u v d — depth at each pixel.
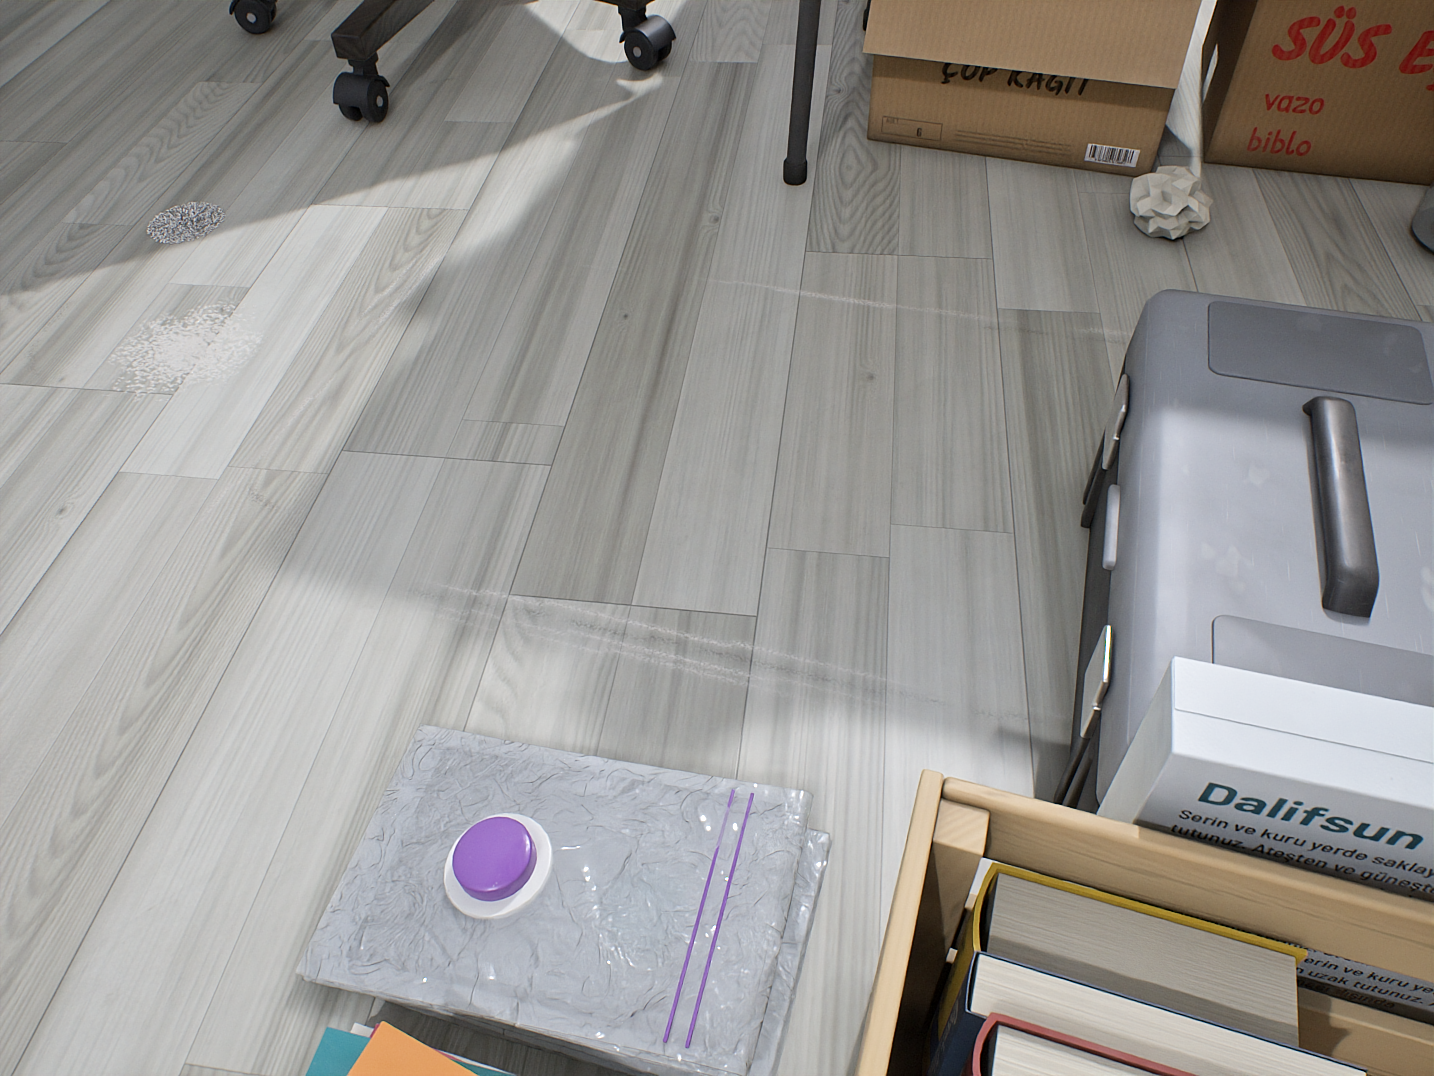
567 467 0.903
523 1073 0.581
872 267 1.080
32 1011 0.616
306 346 1.036
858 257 1.093
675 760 0.707
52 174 1.298
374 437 0.941
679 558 0.828
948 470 0.879
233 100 1.411
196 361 1.028
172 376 1.014
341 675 0.767
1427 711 0.397
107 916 0.653
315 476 0.911
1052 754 0.697
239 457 0.932
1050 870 0.440
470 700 0.747
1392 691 0.507
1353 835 0.396
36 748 0.738
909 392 0.947
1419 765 0.383
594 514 0.864
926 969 0.502
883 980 0.375
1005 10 1.067
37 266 1.158
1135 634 0.546
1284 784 0.386
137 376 1.017
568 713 0.736
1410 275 1.027
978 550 0.818
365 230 1.175
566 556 0.835
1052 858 0.433
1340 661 0.519
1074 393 0.935
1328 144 1.131
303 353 1.029
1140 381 0.688
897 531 0.836
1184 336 0.697
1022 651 0.753
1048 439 0.898
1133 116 1.126
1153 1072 0.359
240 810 0.698
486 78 1.419
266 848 0.678
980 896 0.435
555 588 0.813
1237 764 0.387
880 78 1.198
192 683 0.769
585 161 1.255
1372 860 0.404
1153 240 1.088
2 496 0.913
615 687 0.749
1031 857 0.437
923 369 0.967
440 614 0.801
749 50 1.437
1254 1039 0.376
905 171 1.204
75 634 0.805
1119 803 0.464
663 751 0.712
